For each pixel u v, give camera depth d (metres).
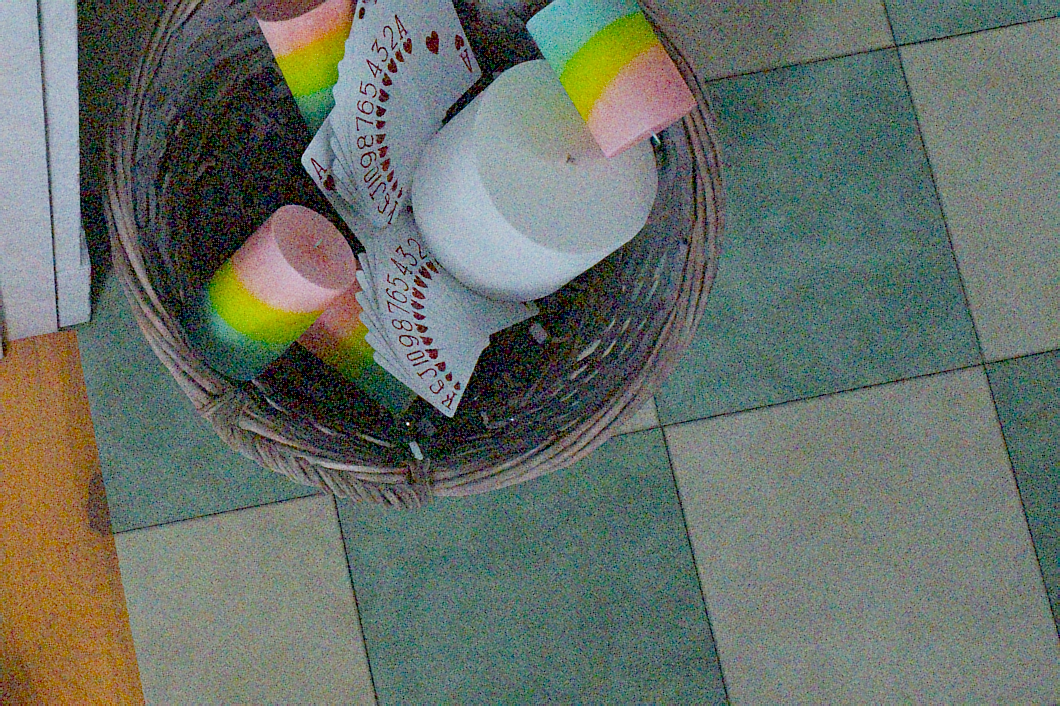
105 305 1.749
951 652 1.699
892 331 1.754
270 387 1.713
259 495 1.717
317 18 1.663
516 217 1.611
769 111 1.792
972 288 1.762
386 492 1.531
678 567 1.710
